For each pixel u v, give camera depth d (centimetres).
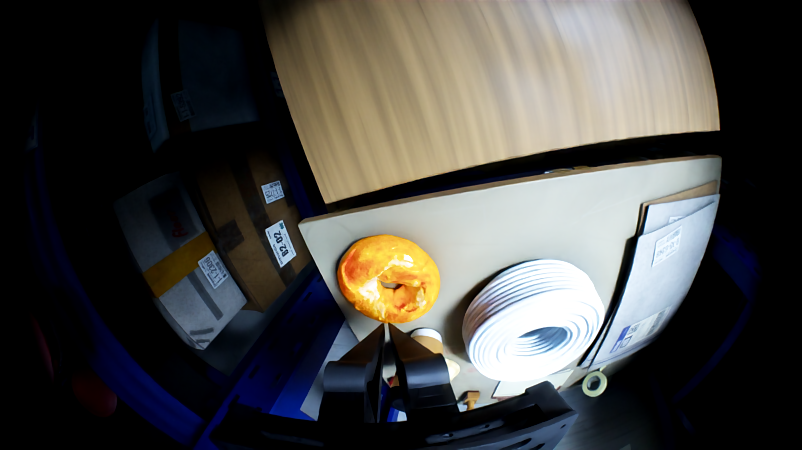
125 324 35.6
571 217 17.2
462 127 13.3
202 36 24.1
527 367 20.3
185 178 27.0
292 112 15.3
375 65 12.6
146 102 19.7
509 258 20.7
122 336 28.3
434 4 9.8
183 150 33.3
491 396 34.9
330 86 13.8
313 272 52.6
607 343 20.8
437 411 6.6
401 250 20.0
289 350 23.0
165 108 21.2
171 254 22.7
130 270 21.1
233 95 35.7
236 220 35.3
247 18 32.7
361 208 23.2
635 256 15.0
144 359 37.4
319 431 5.7
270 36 12.5
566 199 16.7
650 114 7.9
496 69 11.0
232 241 33.8
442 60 11.6
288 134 46.8
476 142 13.5
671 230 12.0
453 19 10.1
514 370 20.8
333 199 17.8
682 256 11.9
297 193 51.3
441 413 6.4
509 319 17.4
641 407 16.3
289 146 46.6
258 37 35.2
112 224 16.6
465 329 22.4
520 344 22.1
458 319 25.9
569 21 7.6
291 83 14.2
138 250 17.7
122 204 15.8
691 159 8.7
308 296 35.9
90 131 24.0
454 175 83.2
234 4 25.6
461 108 12.7
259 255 39.4
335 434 5.7
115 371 7.1
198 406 42.2
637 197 13.9
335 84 13.7
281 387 17.8
